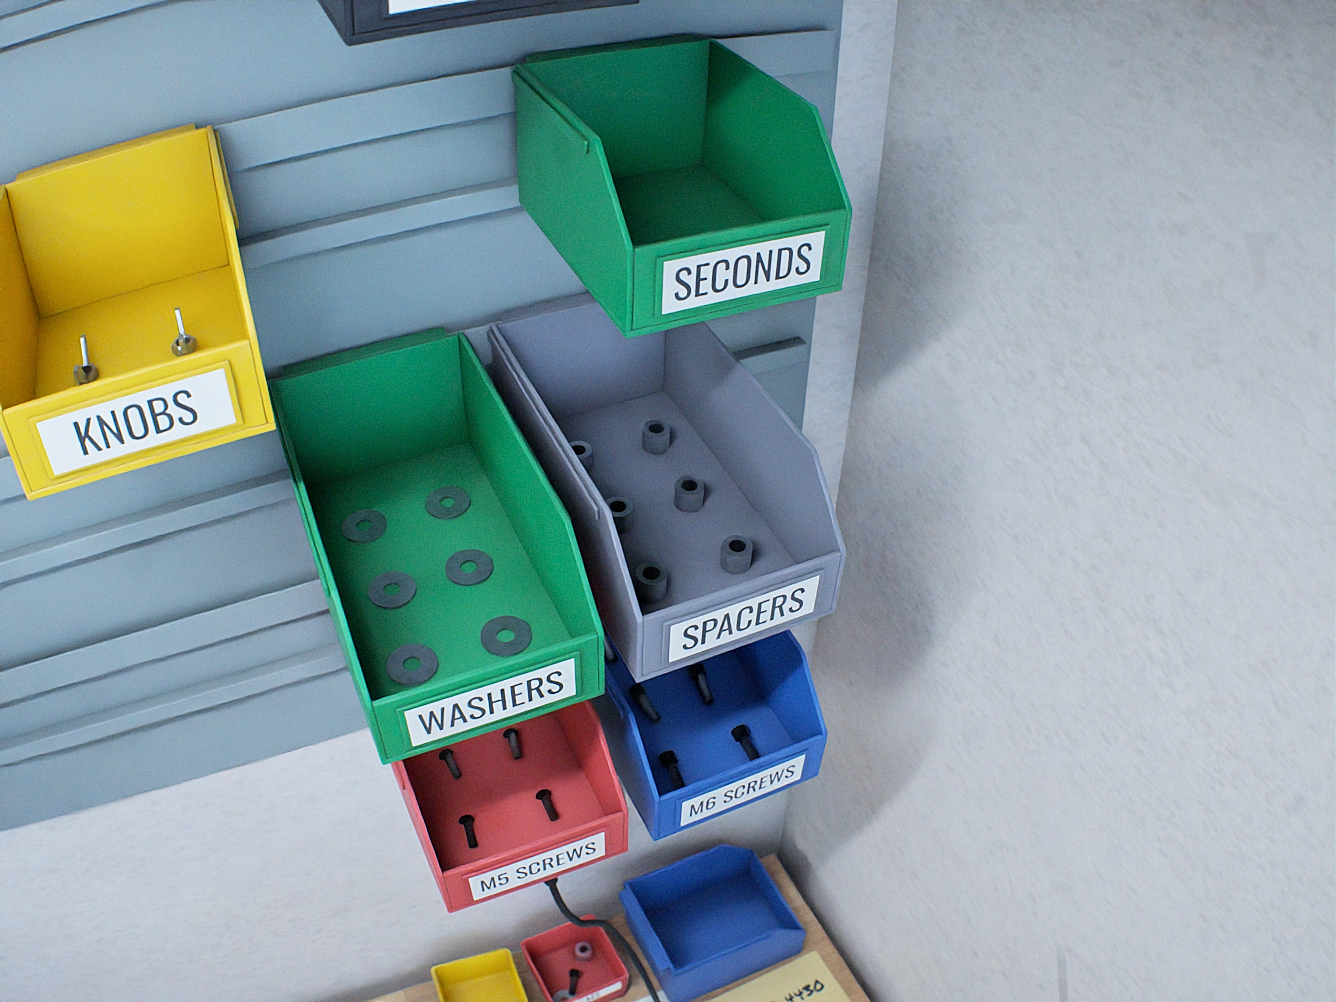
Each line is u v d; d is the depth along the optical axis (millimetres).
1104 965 623
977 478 645
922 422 684
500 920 962
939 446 673
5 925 684
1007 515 626
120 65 414
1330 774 428
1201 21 395
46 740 592
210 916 781
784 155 495
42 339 438
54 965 735
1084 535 566
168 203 451
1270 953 479
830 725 921
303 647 661
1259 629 459
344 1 317
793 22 557
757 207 533
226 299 462
